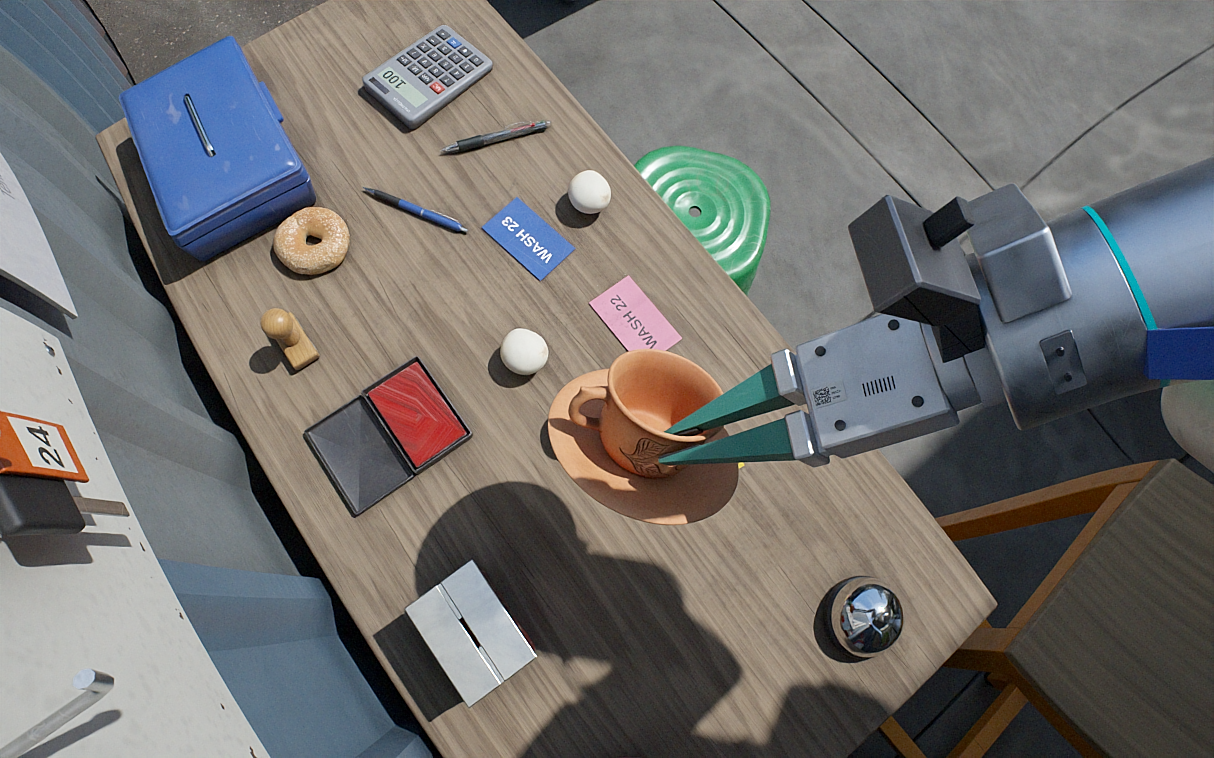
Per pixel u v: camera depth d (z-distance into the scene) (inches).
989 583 57.42
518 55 35.75
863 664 26.54
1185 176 11.04
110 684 7.25
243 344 29.94
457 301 31.02
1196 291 10.31
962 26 79.58
